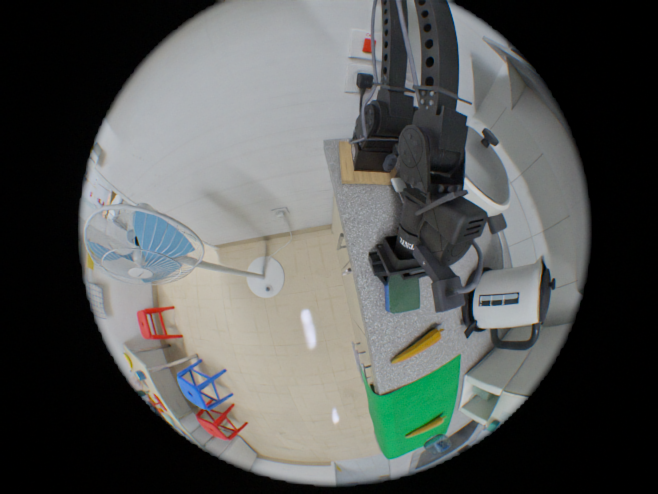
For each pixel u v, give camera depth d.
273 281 1.077
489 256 0.319
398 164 0.403
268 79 0.224
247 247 1.181
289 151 0.469
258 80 0.218
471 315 0.242
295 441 0.465
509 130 0.208
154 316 0.722
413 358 0.236
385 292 0.281
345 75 0.254
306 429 0.582
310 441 0.486
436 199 0.138
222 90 0.201
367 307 0.278
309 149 0.482
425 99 0.114
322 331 0.995
